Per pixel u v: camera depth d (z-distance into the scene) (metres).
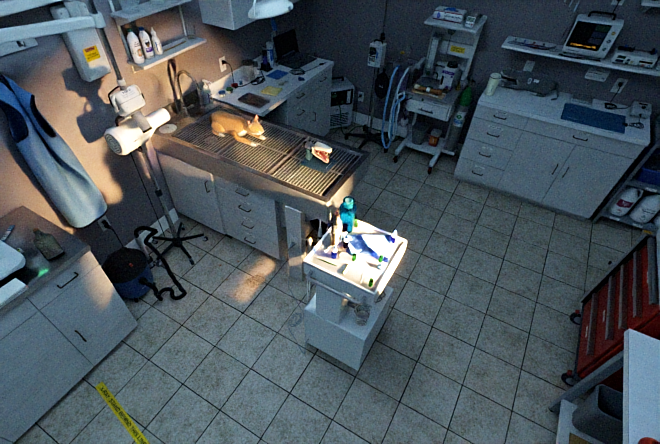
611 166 3.011
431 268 3.085
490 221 3.474
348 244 1.979
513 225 3.441
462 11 3.135
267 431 2.221
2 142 2.021
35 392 2.096
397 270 3.068
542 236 3.348
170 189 3.174
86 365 2.346
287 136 2.884
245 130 2.640
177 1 2.410
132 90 2.140
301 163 2.506
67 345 2.159
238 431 2.219
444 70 3.425
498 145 3.376
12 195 2.162
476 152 3.526
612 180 3.071
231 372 2.467
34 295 1.864
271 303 2.839
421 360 2.537
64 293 2.008
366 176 3.916
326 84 3.821
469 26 3.058
